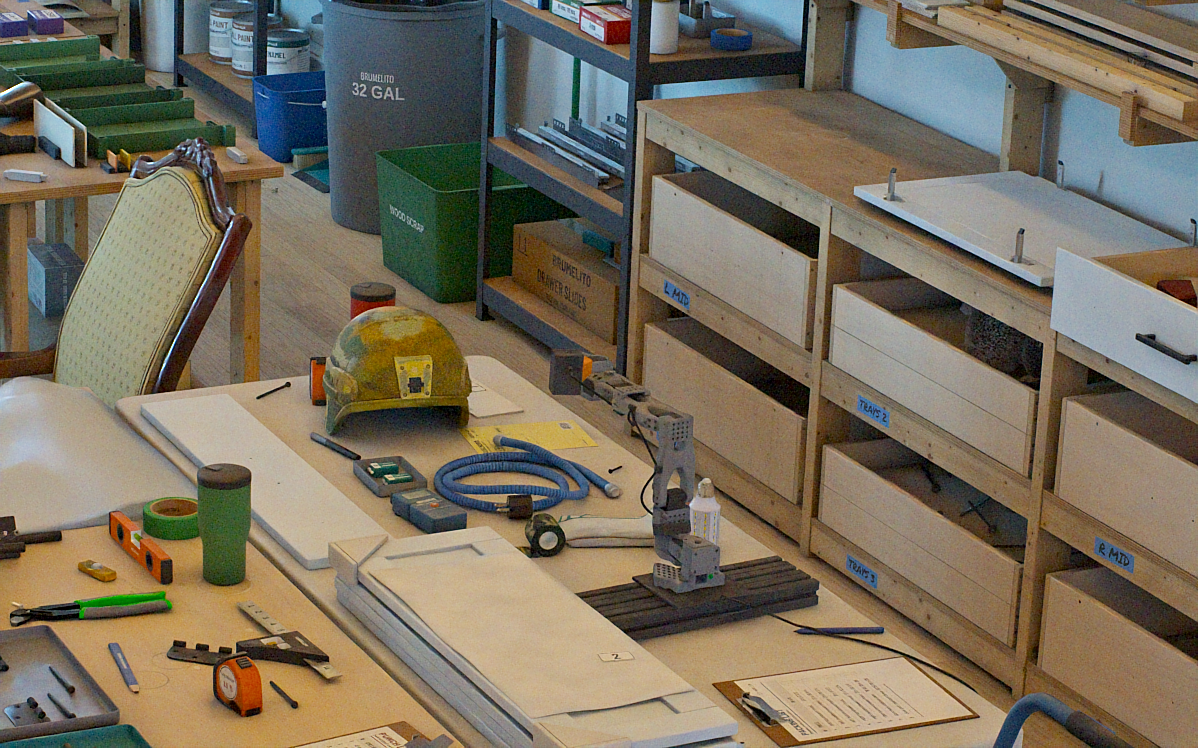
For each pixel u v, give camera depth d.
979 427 6.550
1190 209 6.754
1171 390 5.944
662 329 7.839
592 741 4.273
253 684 4.470
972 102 7.455
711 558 4.893
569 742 4.267
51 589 4.877
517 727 4.390
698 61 7.893
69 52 7.842
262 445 5.519
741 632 4.880
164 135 7.029
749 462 7.435
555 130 8.701
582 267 8.381
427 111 9.397
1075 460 6.250
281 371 8.318
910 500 6.821
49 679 4.553
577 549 5.175
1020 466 6.430
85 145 6.867
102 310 6.301
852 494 7.034
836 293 7.002
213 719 4.462
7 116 7.197
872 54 7.824
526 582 4.808
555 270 8.526
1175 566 5.990
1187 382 5.844
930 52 7.591
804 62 8.031
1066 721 4.145
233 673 4.470
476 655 4.539
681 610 4.856
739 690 4.668
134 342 6.168
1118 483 6.130
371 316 5.611
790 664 4.772
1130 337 5.989
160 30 11.341
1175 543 5.987
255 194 6.972
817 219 7.034
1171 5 6.729
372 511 5.297
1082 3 6.638
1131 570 6.121
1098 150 7.029
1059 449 6.295
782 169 7.165
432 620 4.654
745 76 7.967
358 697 4.555
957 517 6.928
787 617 4.942
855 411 6.981
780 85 8.239
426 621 4.650
